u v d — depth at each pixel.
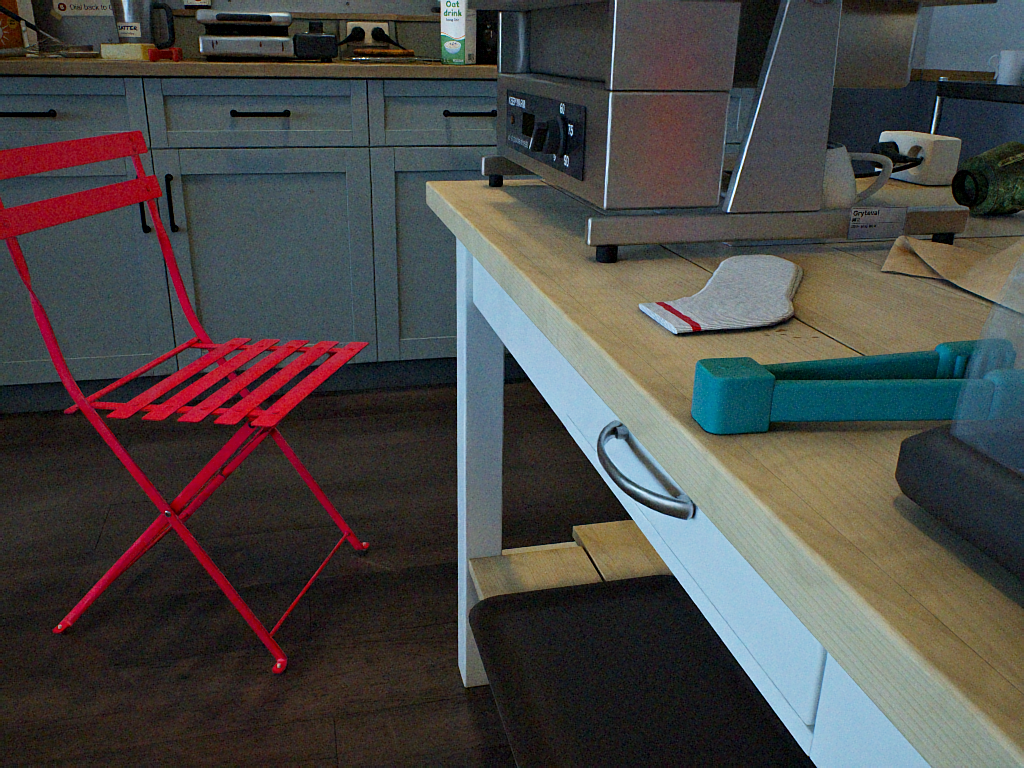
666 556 0.593
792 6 0.732
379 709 1.365
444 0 2.292
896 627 0.292
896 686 0.289
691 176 0.778
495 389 1.240
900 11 0.806
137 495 1.987
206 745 1.289
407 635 1.535
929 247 0.768
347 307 2.462
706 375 0.432
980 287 0.687
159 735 1.306
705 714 1.018
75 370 2.341
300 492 2.014
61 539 1.808
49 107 2.120
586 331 0.588
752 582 0.474
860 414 0.438
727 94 0.760
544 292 0.678
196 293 2.352
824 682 0.416
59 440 2.249
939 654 0.280
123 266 2.286
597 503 1.989
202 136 2.215
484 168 1.158
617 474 0.573
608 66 0.736
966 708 0.259
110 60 2.195
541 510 1.954
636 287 0.697
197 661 1.462
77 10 2.538
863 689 0.307
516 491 2.035
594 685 1.061
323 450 2.221
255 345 1.635
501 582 1.267
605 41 0.826
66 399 2.426
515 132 1.043
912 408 0.439
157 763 1.256
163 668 1.444
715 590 0.519
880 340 0.581
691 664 1.100
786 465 0.404
